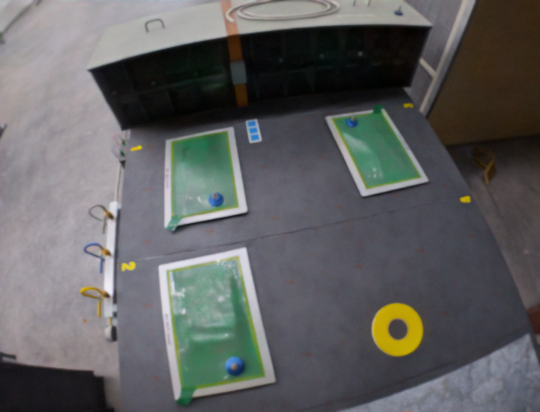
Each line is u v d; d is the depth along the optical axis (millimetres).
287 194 1154
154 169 1239
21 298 1551
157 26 1175
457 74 1469
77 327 1477
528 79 1548
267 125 1349
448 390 761
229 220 1102
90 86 2685
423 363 816
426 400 753
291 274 991
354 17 1155
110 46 1114
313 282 975
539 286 1499
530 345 796
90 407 1116
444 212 1093
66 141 2271
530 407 682
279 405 777
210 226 1091
